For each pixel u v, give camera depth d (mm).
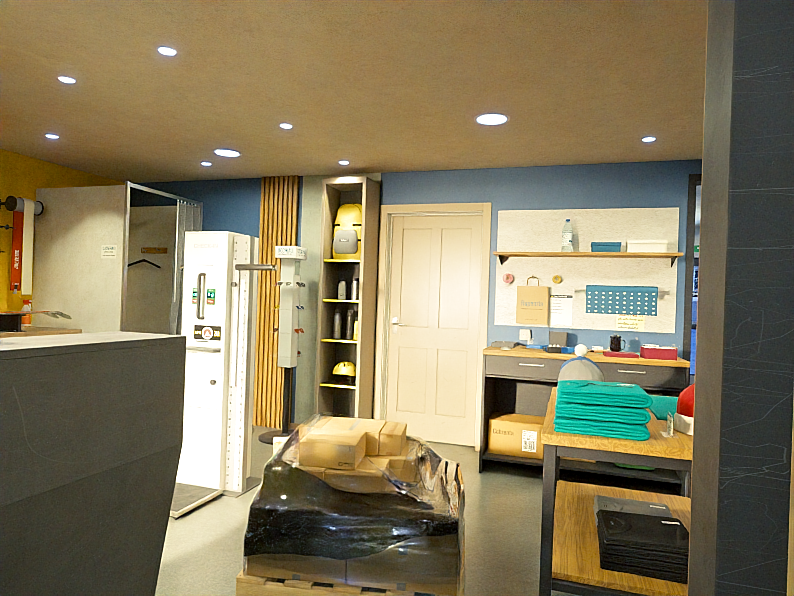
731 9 357
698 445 406
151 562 1536
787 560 337
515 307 4394
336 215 4809
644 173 4127
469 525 2990
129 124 3657
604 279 4188
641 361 3569
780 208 340
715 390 364
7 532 1087
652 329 4079
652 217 4088
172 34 2358
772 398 340
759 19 345
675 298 4033
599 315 4196
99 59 2640
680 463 1712
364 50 2446
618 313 4038
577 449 1808
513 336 4416
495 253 4231
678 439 1811
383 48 2420
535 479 3817
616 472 3652
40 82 2963
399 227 4844
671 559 1817
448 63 2549
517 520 3082
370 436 2556
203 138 3926
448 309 4711
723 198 360
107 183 5450
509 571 2492
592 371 2435
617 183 4186
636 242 3939
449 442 4680
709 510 368
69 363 1197
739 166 347
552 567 1881
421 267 4791
